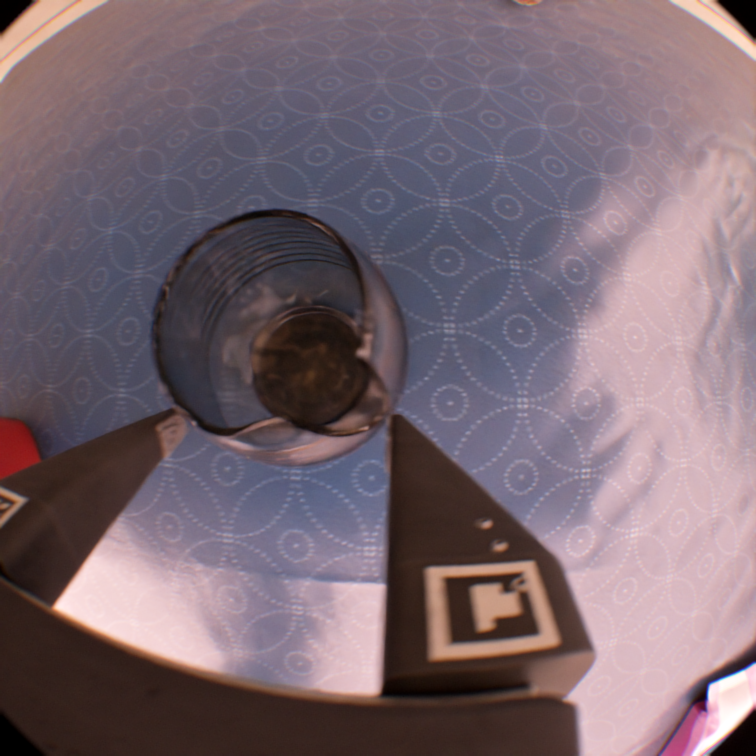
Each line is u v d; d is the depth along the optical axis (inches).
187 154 8.82
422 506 3.04
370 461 7.46
